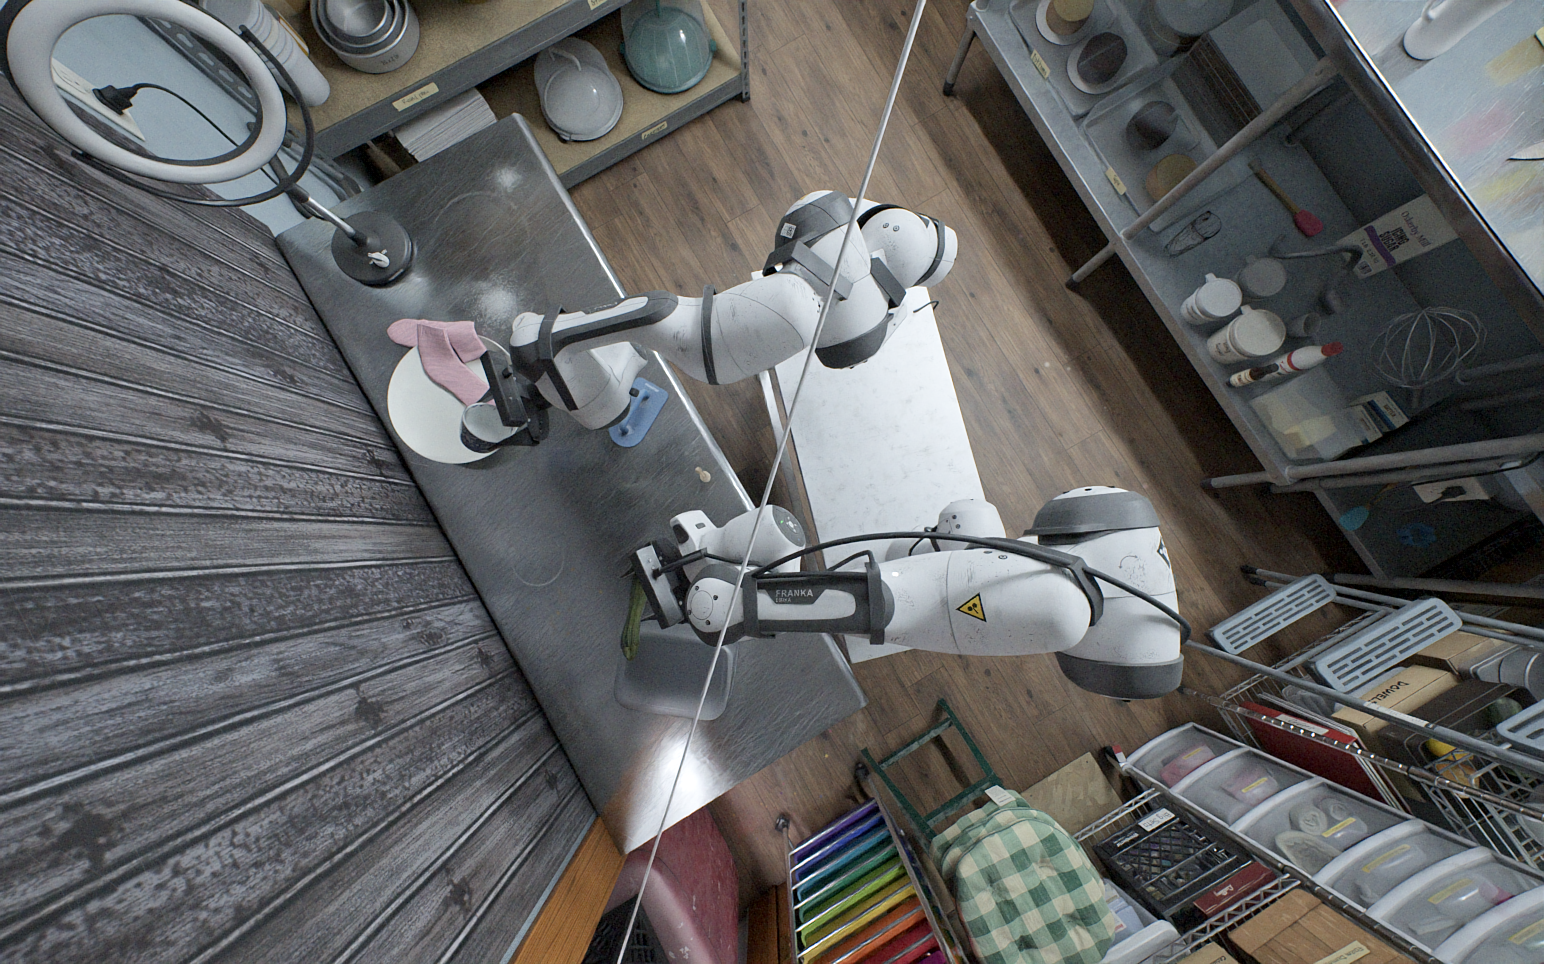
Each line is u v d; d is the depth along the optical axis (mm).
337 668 634
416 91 1388
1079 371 1907
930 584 457
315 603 657
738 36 1999
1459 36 961
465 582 968
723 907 1474
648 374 996
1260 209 1636
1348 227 1631
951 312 1923
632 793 940
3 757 375
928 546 917
